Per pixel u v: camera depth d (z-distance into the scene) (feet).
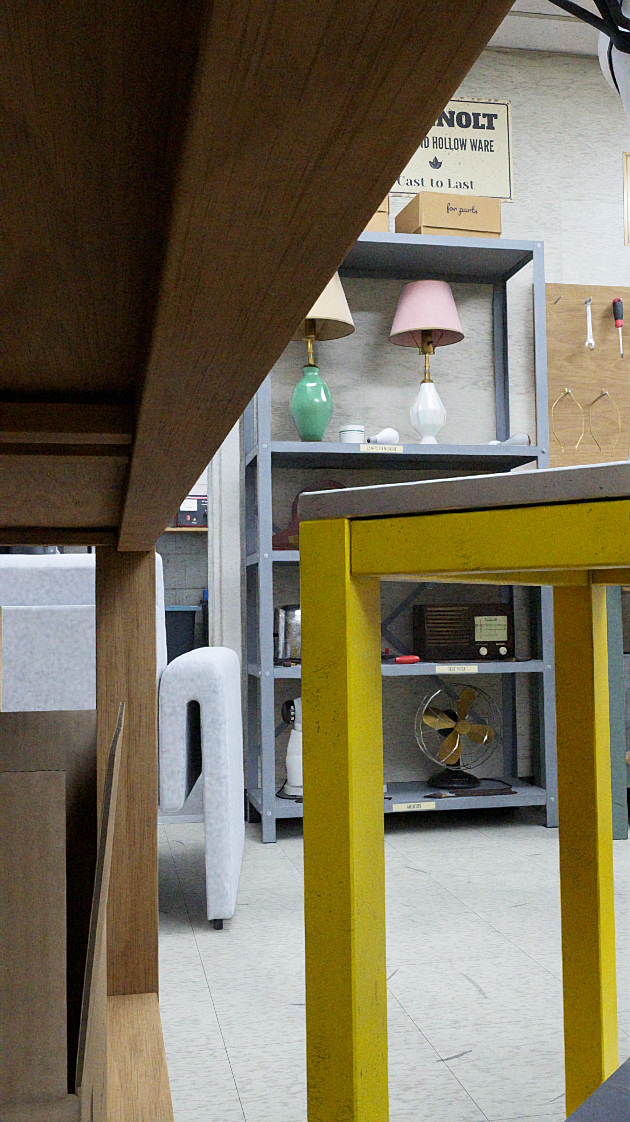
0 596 7.489
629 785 10.280
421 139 0.576
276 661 10.789
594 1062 2.777
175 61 0.653
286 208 0.668
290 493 11.403
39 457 1.813
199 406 1.293
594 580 2.822
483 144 12.013
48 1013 1.585
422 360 11.758
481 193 11.979
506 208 12.036
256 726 11.170
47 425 1.575
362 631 1.928
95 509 3.333
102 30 0.618
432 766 11.551
